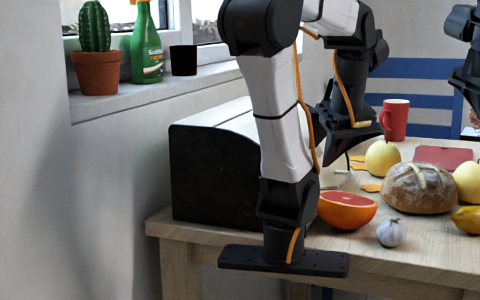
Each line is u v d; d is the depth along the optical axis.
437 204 1.015
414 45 2.541
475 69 1.115
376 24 2.586
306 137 1.094
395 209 1.065
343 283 0.935
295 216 0.819
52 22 0.789
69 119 0.840
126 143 0.983
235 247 0.876
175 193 1.008
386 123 1.609
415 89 2.586
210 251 1.029
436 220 1.006
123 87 1.058
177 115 1.143
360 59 0.901
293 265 0.807
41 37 0.772
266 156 0.781
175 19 1.317
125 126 0.976
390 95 2.056
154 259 1.107
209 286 1.362
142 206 1.049
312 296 2.201
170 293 1.065
